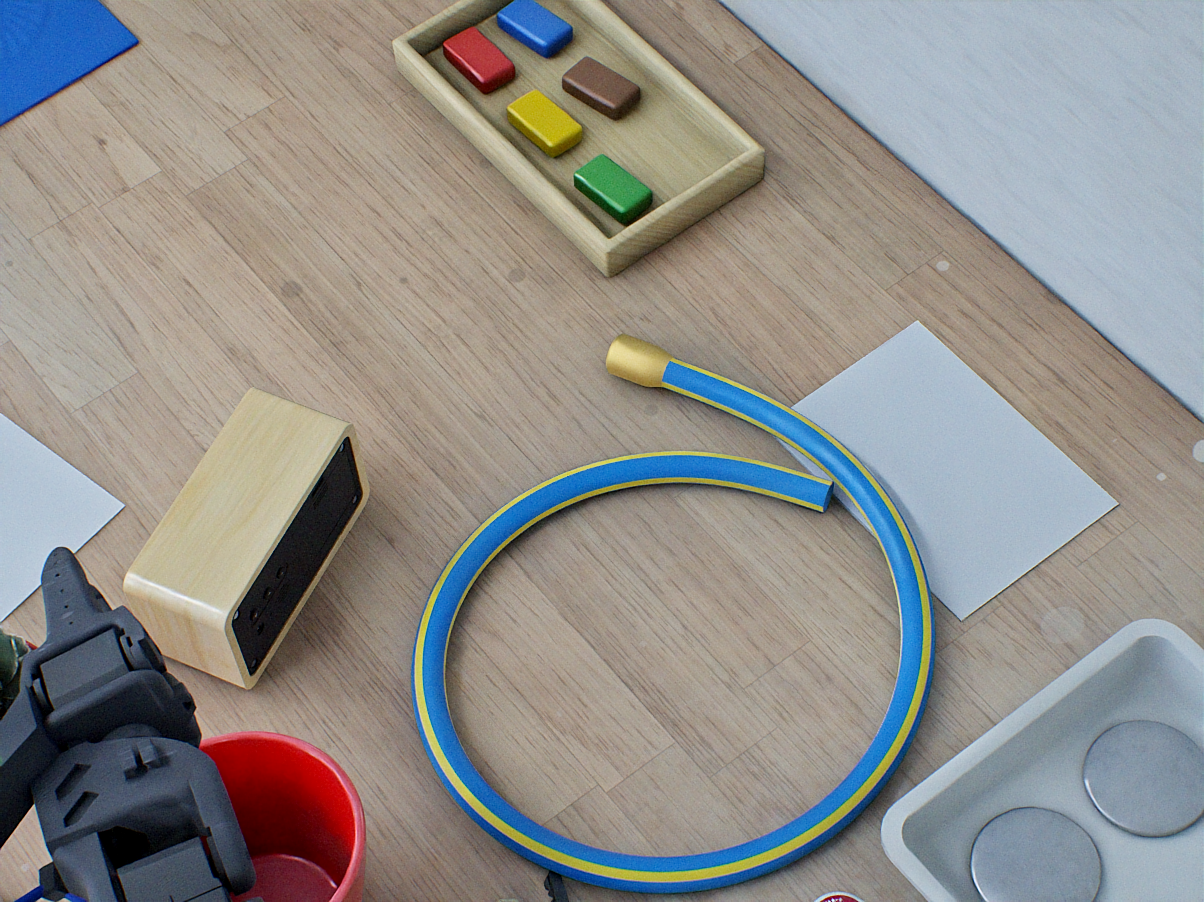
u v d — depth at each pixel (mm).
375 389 1248
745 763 1117
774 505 1195
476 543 1173
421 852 1101
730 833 1098
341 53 1382
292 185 1329
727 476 1191
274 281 1292
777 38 1362
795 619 1159
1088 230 1204
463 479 1214
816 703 1133
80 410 1251
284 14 1401
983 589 1161
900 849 1057
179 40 1394
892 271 1273
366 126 1350
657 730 1129
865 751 1118
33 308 1290
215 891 800
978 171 1261
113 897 798
